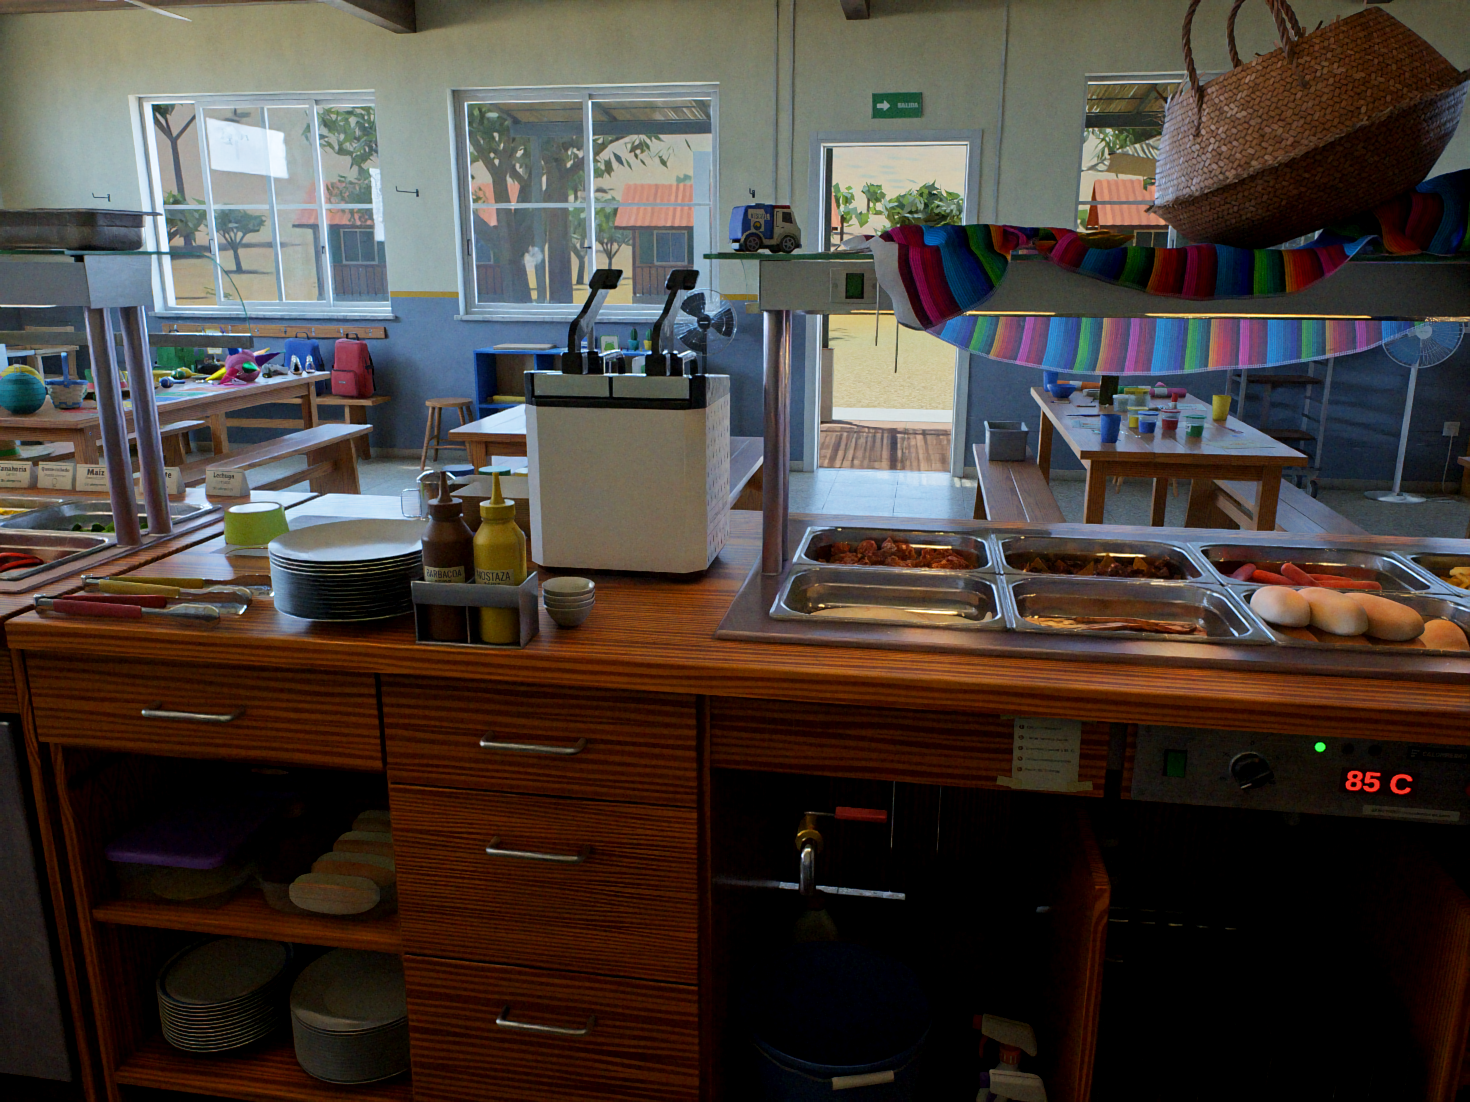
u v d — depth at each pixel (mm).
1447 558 1842
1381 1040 1516
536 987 1568
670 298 1741
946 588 1721
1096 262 1401
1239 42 6391
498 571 1415
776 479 1690
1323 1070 1497
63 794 1648
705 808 1477
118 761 1746
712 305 7395
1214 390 6882
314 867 1759
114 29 7465
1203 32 6409
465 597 1425
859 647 1442
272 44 7315
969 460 7238
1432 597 1603
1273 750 1320
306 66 7314
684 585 1714
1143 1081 1627
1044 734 1372
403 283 7572
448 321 7587
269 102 7522
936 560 1903
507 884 1533
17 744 1639
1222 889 2206
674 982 1534
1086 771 1377
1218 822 2173
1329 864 1801
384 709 1497
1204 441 4081
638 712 1435
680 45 6897
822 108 6852
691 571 1707
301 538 1592
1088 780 1379
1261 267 1378
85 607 1545
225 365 5891
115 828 1746
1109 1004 1840
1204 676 1347
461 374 7666
